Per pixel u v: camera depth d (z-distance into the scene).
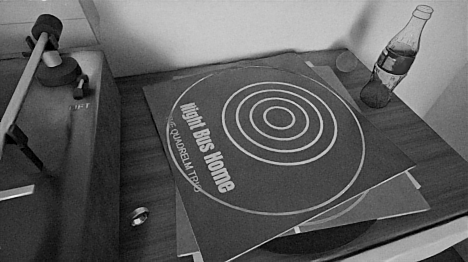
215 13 0.477
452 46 0.754
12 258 0.185
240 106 0.430
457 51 0.778
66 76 0.312
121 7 0.424
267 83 0.476
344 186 0.337
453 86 0.886
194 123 0.398
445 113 0.929
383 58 0.417
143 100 0.456
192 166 0.345
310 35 0.576
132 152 0.380
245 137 0.384
